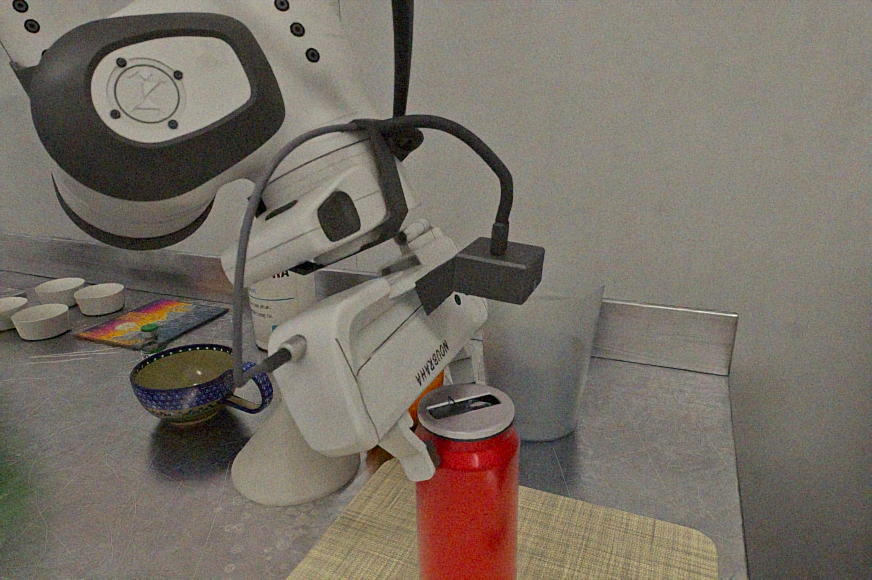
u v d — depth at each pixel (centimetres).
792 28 65.4
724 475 54.6
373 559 45.7
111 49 26.9
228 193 102.0
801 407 77.8
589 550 46.1
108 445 61.1
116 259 105.8
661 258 78.5
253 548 47.3
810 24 64.7
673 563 44.7
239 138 29.8
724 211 73.8
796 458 80.2
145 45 27.5
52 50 27.3
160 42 27.8
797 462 80.3
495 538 38.3
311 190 32.5
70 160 27.4
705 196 74.1
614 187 77.8
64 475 56.6
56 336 87.8
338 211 31.0
